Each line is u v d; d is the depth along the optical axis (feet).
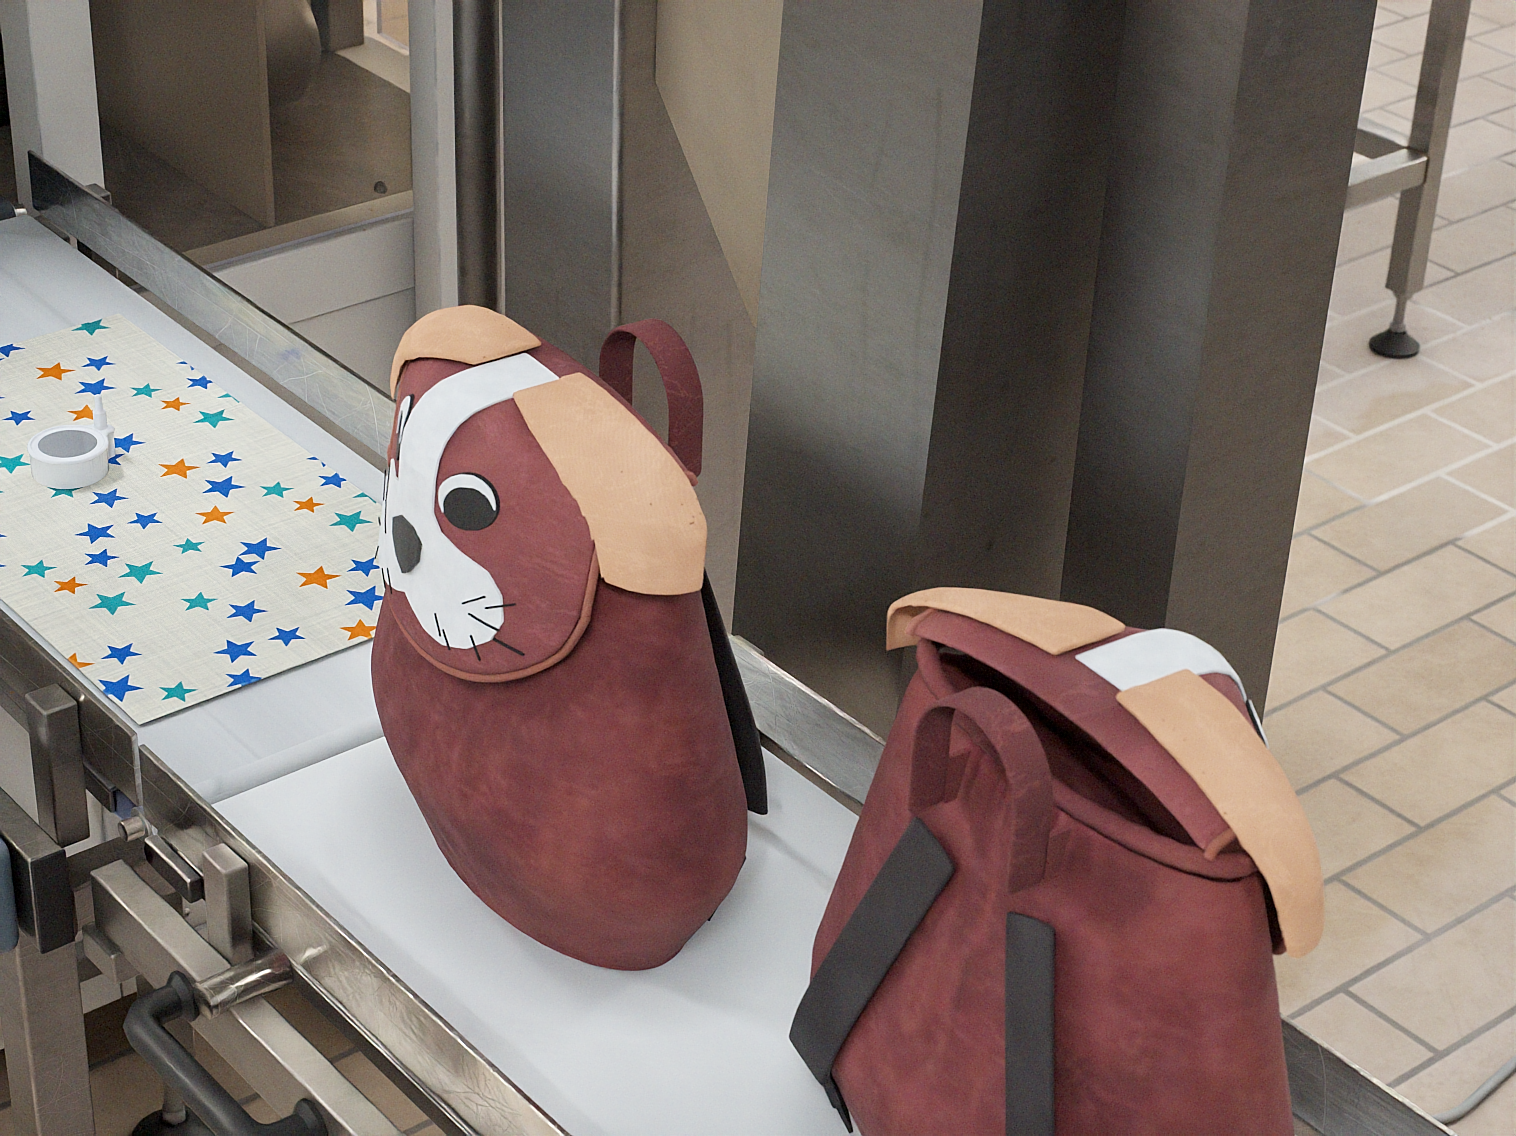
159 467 6.118
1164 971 3.735
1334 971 9.545
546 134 6.316
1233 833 3.637
